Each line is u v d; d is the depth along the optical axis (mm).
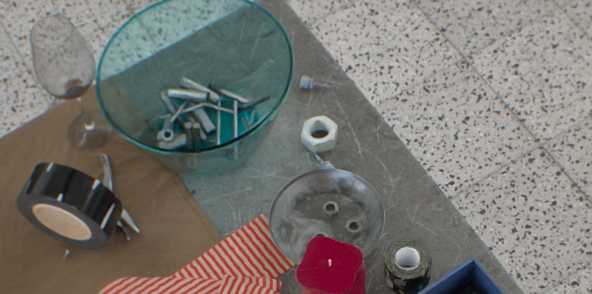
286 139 1497
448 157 2469
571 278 2341
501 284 1404
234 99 1500
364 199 1432
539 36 2620
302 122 1509
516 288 1402
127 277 1405
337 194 1447
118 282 1401
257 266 1412
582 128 2505
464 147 2481
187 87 1491
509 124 2508
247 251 1421
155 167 1477
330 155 1486
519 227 2393
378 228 1405
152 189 1463
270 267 1411
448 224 1441
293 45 1567
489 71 2573
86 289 1399
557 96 2543
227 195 1459
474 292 1381
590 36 2622
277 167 1478
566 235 2385
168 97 1501
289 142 1495
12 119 2519
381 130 1503
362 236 1420
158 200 1455
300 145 1493
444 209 1451
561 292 2327
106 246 1426
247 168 1477
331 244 1203
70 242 1419
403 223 1442
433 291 1331
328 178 1438
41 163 1339
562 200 2423
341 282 1183
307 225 1427
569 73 2573
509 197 2425
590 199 2425
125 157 1485
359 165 1479
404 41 2610
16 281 1404
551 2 2667
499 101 2536
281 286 1402
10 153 1489
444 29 2626
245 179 1470
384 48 2600
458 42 2609
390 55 2591
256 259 1416
